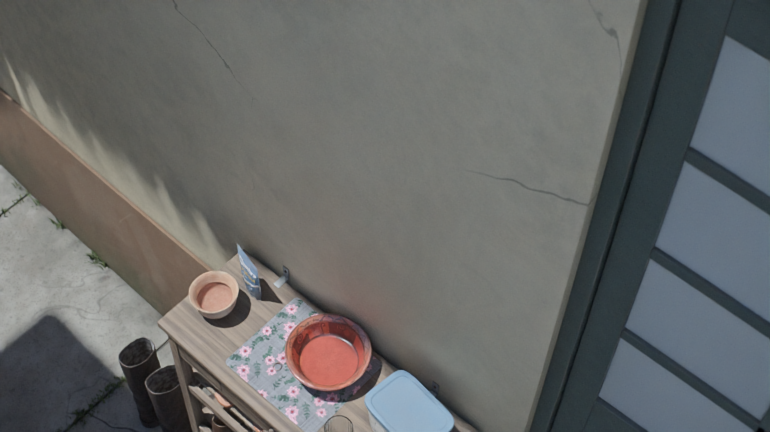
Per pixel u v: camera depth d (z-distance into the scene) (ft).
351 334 7.695
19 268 11.388
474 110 5.297
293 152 6.908
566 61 4.612
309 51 6.052
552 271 5.635
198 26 6.817
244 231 8.240
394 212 6.447
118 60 8.072
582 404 6.497
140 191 9.411
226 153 7.643
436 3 5.006
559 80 4.719
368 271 7.147
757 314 4.928
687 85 4.369
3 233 11.725
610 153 4.901
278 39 6.213
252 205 7.848
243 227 8.208
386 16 5.345
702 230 4.888
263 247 8.158
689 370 5.585
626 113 4.665
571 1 4.367
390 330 7.440
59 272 11.377
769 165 4.337
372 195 6.513
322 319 7.691
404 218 6.405
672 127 4.583
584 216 5.167
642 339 5.726
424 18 5.139
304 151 6.795
